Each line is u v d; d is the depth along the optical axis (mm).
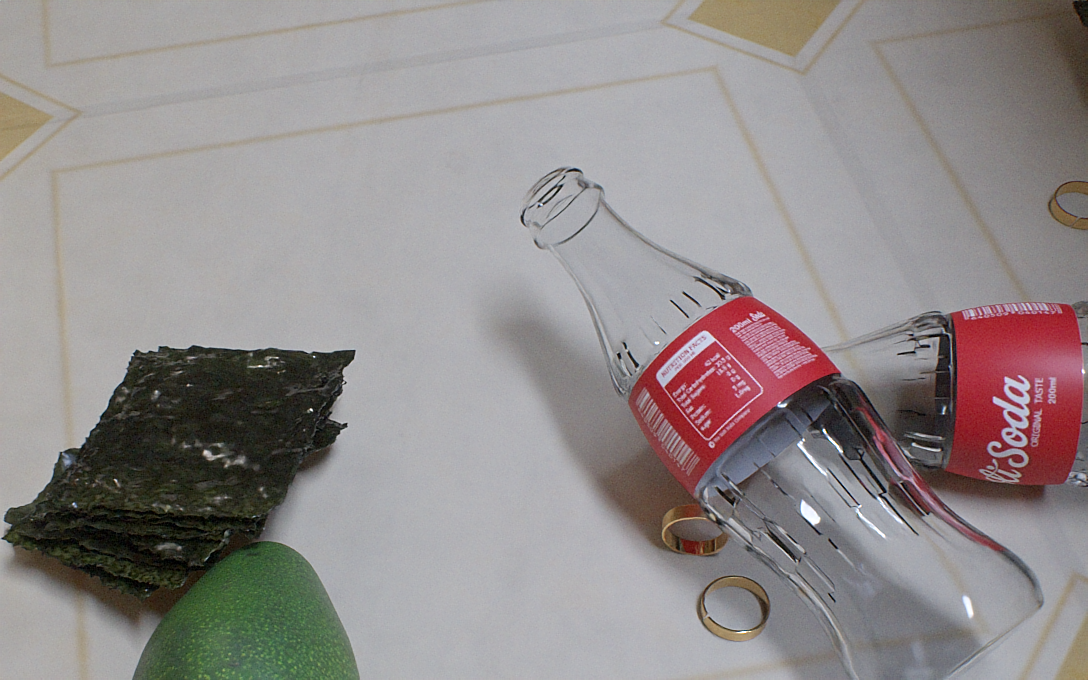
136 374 463
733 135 544
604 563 436
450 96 565
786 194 524
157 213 535
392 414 474
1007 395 413
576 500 450
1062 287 491
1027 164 527
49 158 556
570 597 430
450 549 442
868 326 486
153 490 413
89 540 422
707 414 394
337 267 514
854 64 564
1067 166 525
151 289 512
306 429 428
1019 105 546
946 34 572
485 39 584
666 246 512
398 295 504
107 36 598
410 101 564
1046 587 424
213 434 430
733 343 396
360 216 528
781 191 525
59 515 421
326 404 453
